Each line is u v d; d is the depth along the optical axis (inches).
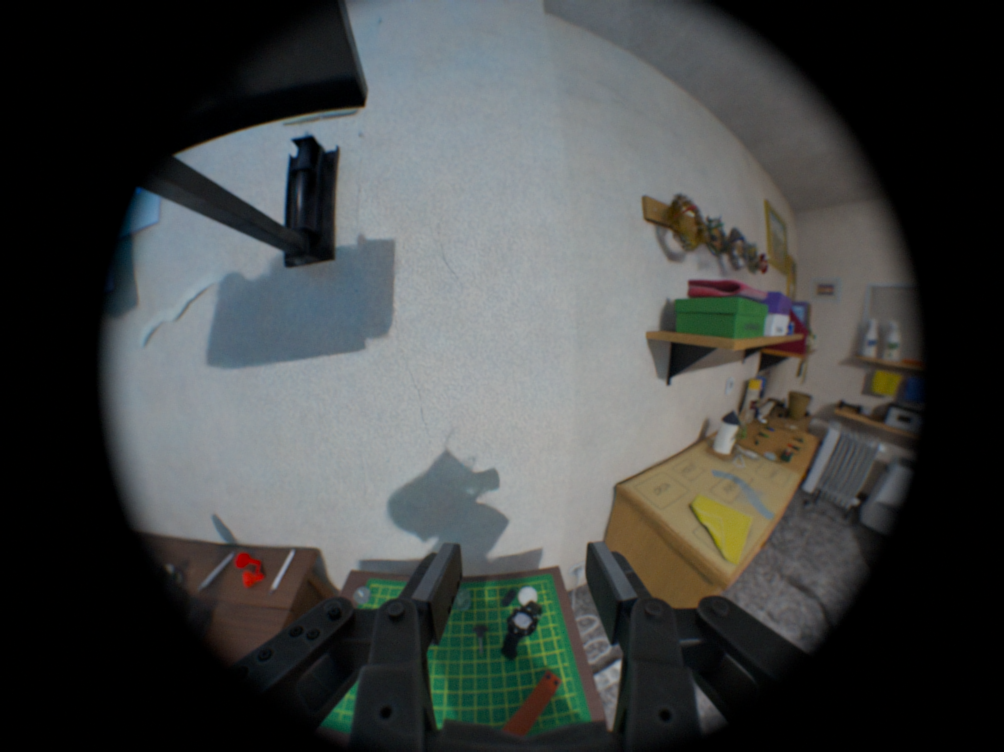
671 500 20.52
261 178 8.96
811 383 41.74
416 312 13.78
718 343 14.49
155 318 7.32
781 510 13.89
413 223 12.41
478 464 17.45
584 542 27.76
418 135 10.83
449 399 15.65
